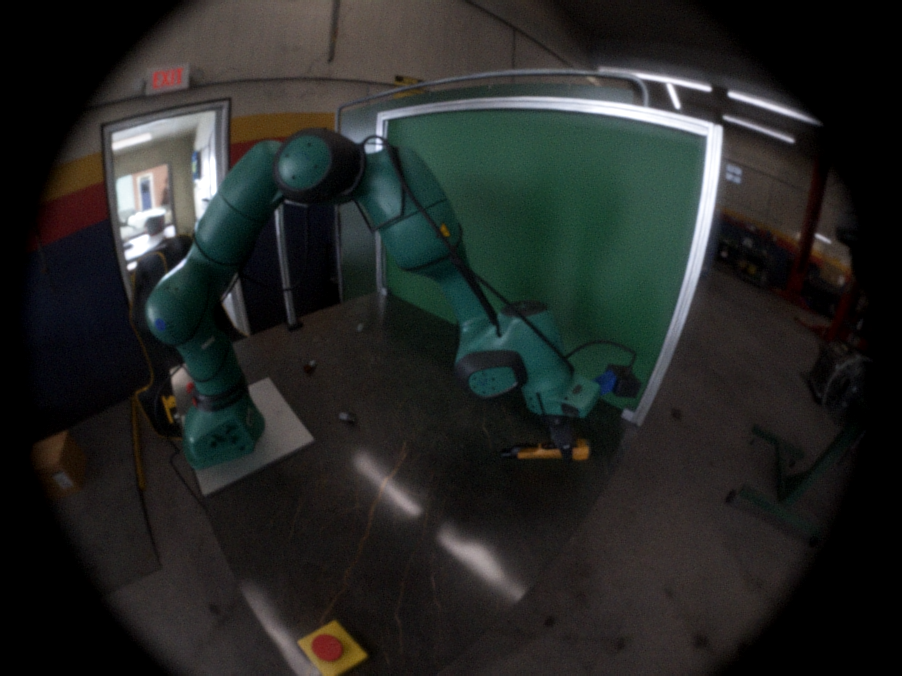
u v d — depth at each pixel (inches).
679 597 35.93
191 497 50.01
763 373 99.65
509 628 37.04
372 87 90.44
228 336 21.38
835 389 34.70
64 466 33.25
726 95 163.80
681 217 20.75
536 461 25.55
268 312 101.80
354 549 18.19
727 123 233.49
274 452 23.77
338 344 39.29
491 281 37.96
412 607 15.03
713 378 96.34
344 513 20.53
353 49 76.86
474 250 38.07
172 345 16.03
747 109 166.10
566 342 33.58
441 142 35.14
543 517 20.92
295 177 13.08
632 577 42.23
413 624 14.03
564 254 30.27
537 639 34.82
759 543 39.45
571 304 31.67
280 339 39.60
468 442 27.28
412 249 16.93
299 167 12.81
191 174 186.65
